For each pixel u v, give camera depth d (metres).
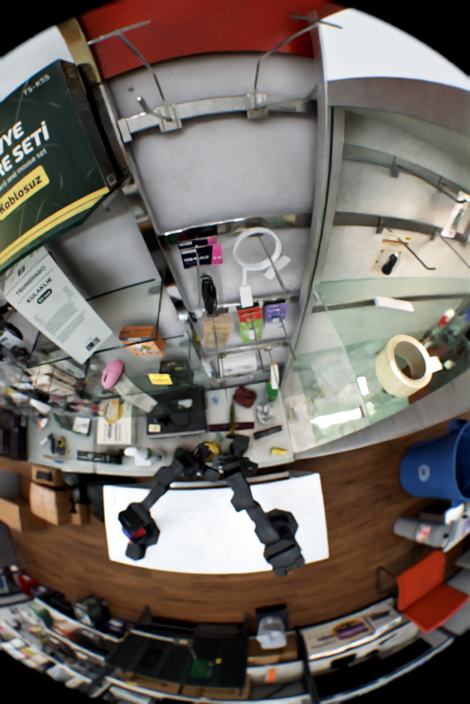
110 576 1.139
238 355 0.843
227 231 0.371
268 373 1.033
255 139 0.228
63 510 1.318
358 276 0.445
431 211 0.252
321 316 0.579
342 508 1.338
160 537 0.789
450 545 0.513
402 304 0.369
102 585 1.059
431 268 0.217
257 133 0.218
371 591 0.754
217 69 0.109
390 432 0.210
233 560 0.699
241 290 0.463
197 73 0.114
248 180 0.298
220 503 0.865
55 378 0.652
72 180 0.177
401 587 0.486
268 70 0.108
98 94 0.100
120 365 0.625
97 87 0.088
